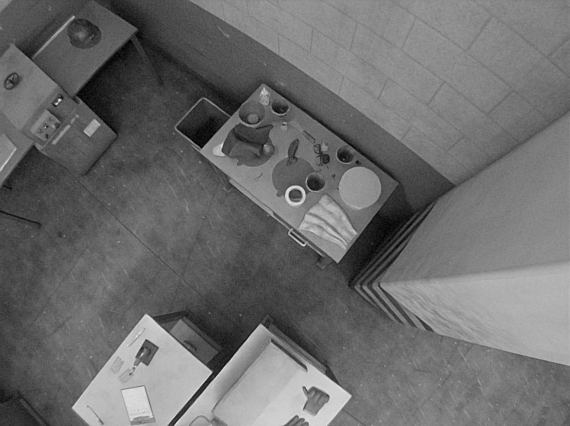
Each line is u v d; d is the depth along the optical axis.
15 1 2.124
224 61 2.521
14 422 2.435
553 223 0.676
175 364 1.978
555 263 0.589
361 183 2.139
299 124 2.249
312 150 2.226
